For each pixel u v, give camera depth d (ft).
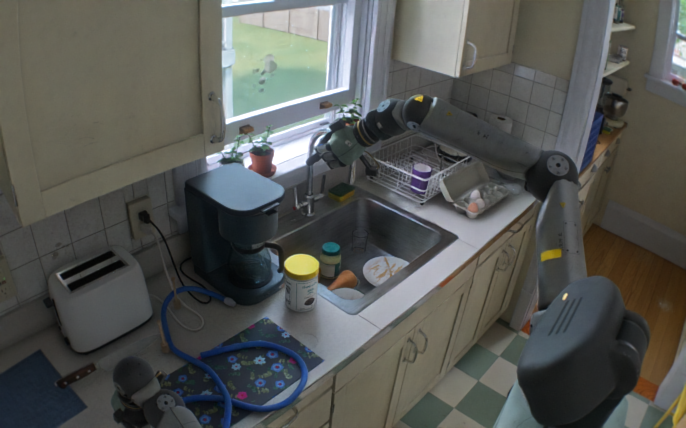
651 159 10.602
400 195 6.669
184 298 4.660
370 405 5.592
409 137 7.377
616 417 1.772
